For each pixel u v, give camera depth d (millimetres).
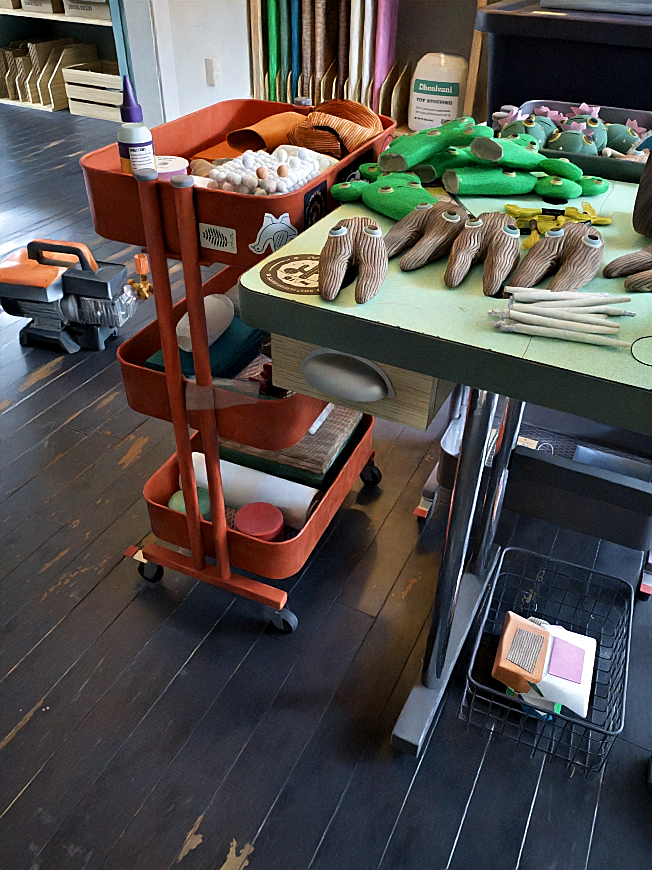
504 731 1088
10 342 2006
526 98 1627
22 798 996
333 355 675
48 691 1130
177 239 857
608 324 591
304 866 932
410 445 1658
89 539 1397
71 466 1575
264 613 1259
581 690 1082
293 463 1269
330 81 3637
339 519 1454
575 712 1068
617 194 878
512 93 1636
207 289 1249
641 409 533
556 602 1291
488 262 665
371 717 1103
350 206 829
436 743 1071
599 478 1048
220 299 1140
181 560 1238
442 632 1002
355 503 1494
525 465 1096
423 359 598
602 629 1242
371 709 1114
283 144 1037
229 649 1197
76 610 1258
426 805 997
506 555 1382
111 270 1892
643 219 732
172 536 1220
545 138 1024
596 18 1462
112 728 1081
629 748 1071
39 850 943
